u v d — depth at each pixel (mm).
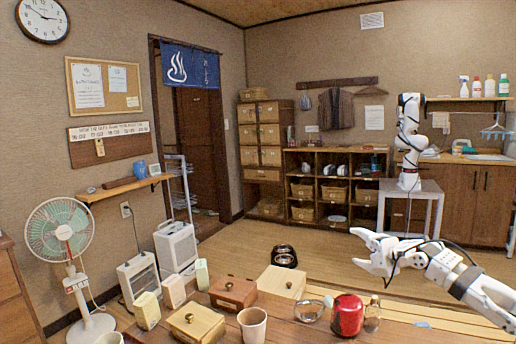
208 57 2575
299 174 2780
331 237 2602
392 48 2411
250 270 2118
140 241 2000
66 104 1448
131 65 1837
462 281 282
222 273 2091
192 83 2376
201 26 2497
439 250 336
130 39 1811
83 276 1338
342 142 2879
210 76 2621
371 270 430
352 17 2528
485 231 1903
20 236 1237
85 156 1571
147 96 2007
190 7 2334
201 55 2433
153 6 1957
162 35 2079
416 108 1702
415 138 1729
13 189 1207
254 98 2880
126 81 1814
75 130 1500
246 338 549
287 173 2864
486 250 1966
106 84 1673
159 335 592
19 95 1207
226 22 2853
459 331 806
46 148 1359
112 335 508
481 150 2166
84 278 1328
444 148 2342
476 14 1960
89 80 1558
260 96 3147
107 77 1674
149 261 1689
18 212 1230
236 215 3223
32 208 1296
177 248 1826
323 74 2823
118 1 1676
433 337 512
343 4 2488
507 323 231
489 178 1826
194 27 2411
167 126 3691
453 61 2155
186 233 1916
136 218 1966
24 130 1245
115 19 1678
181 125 3589
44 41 1260
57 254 1201
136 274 1658
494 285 274
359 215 2908
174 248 1796
